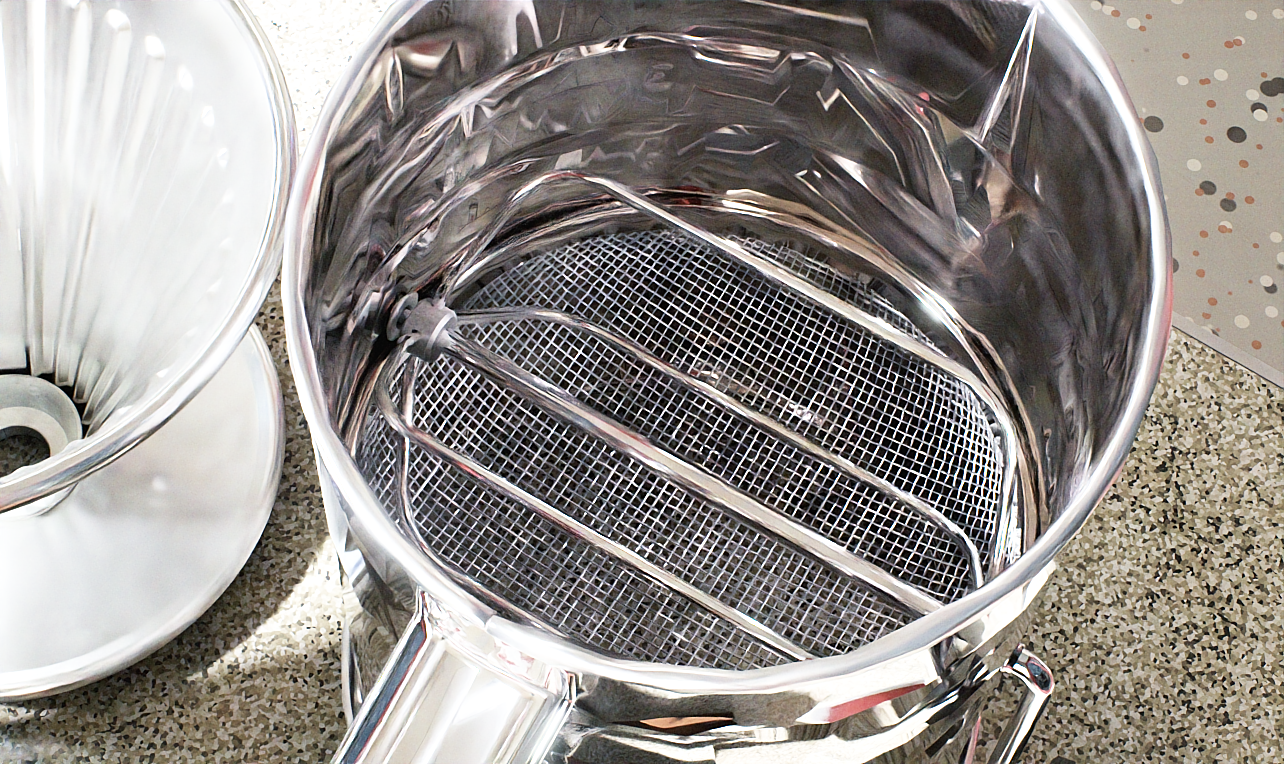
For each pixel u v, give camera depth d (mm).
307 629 421
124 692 413
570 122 363
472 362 363
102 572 415
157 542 418
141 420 329
